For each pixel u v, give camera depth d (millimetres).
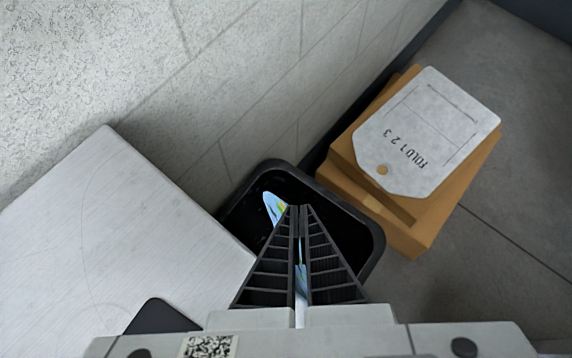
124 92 439
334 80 962
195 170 682
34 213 372
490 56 1477
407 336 111
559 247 1213
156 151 556
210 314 135
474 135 1096
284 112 837
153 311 335
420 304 1156
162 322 331
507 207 1261
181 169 642
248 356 109
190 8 439
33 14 313
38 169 411
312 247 175
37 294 345
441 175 1053
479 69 1457
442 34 1518
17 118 357
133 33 399
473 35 1514
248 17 533
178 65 481
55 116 387
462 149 1081
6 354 328
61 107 386
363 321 127
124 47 401
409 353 106
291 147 1018
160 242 360
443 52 1487
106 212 371
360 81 1146
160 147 557
